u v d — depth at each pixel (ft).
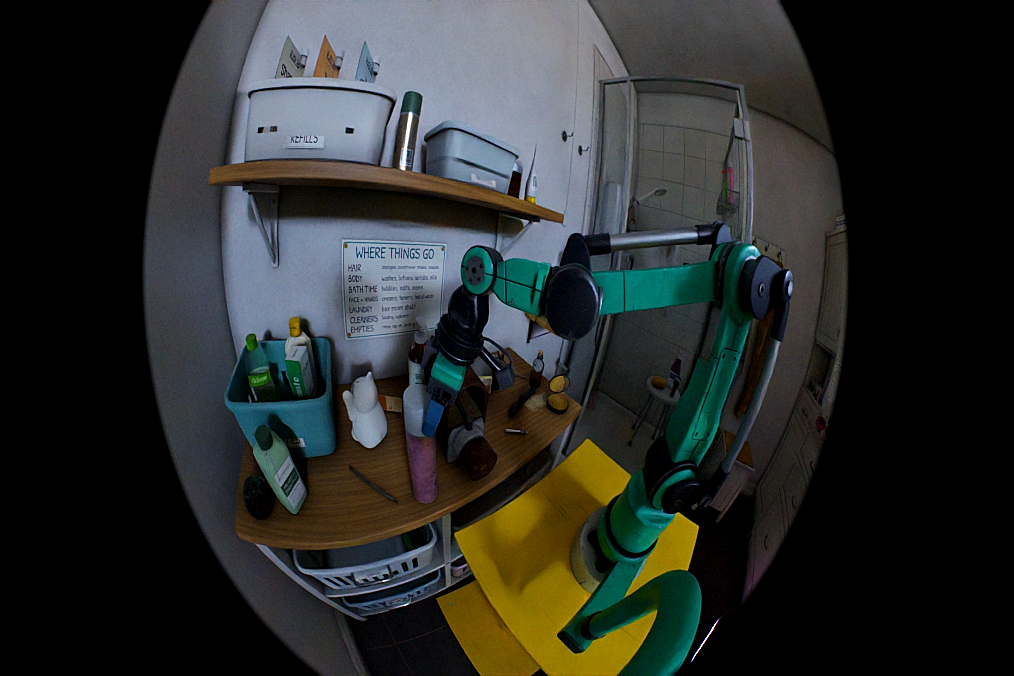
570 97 2.659
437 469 1.154
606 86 3.256
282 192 0.951
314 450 0.814
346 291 1.445
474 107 1.824
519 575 0.615
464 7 1.437
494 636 0.969
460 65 1.619
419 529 1.452
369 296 1.584
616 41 3.201
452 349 0.714
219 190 0.472
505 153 1.489
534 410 1.832
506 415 1.736
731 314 0.353
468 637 0.921
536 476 1.760
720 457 1.924
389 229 1.603
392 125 1.416
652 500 0.466
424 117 1.564
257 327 0.911
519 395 2.000
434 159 1.374
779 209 1.367
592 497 1.028
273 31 0.434
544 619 0.386
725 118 2.419
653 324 4.702
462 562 1.833
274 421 0.604
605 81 2.955
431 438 0.855
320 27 0.743
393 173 0.965
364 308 1.570
